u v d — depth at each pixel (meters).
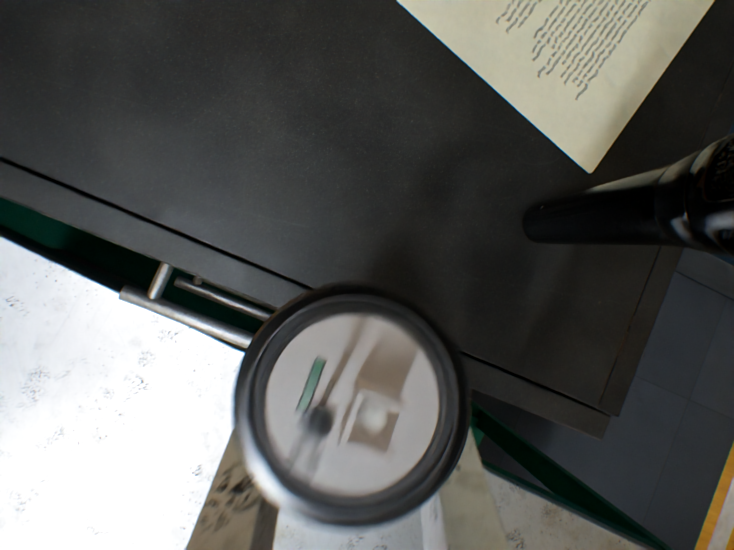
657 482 1.357
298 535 0.418
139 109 0.243
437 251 0.275
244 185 0.254
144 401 0.392
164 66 0.245
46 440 0.378
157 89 0.245
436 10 0.272
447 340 0.053
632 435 1.339
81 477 0.384
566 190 0.291
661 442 1.357
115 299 0.386
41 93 0.234
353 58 0.264
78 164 0.238
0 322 0.371
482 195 0.280
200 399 0.400
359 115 0.265
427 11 0.271
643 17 0.298
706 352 1.382
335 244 0.264
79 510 0.384
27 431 0.376
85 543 0.385
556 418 0.296
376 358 0.053
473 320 0.280
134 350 0.390
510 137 0.283
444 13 0.273
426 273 0.274
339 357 0.052
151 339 0.392
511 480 0.463
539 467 0.778
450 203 0.276
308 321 0.054
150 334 0.392
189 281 0.488
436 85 0.274
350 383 0.052
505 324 0.284
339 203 0.264
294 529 0.417
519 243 0.285
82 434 0.383
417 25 0.271
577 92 0.290
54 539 0.381
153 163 0.245
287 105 0.258
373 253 0.268
